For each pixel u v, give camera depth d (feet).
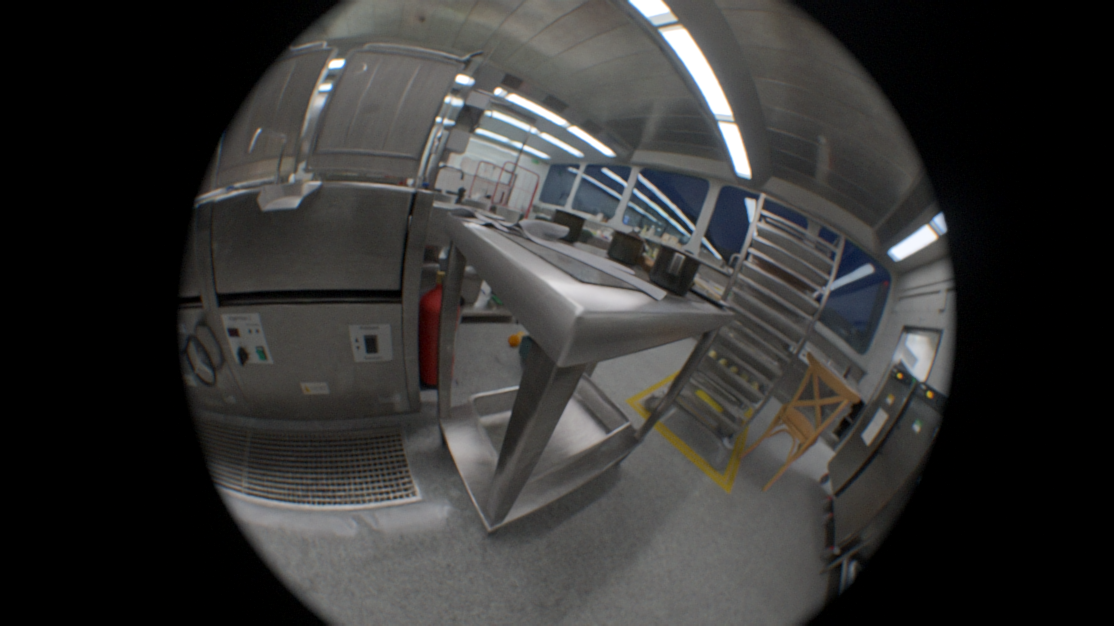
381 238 1.313
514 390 2.495
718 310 1.563
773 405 6.818
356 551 0.643
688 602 0.882
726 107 4.357
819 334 6.890
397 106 1.881
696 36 1.859
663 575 1.373
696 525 2.127
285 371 0.969
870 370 3.717
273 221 0.538
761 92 2.901
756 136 5.142
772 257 2.825
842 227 5.008
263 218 0.441
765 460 3.652
